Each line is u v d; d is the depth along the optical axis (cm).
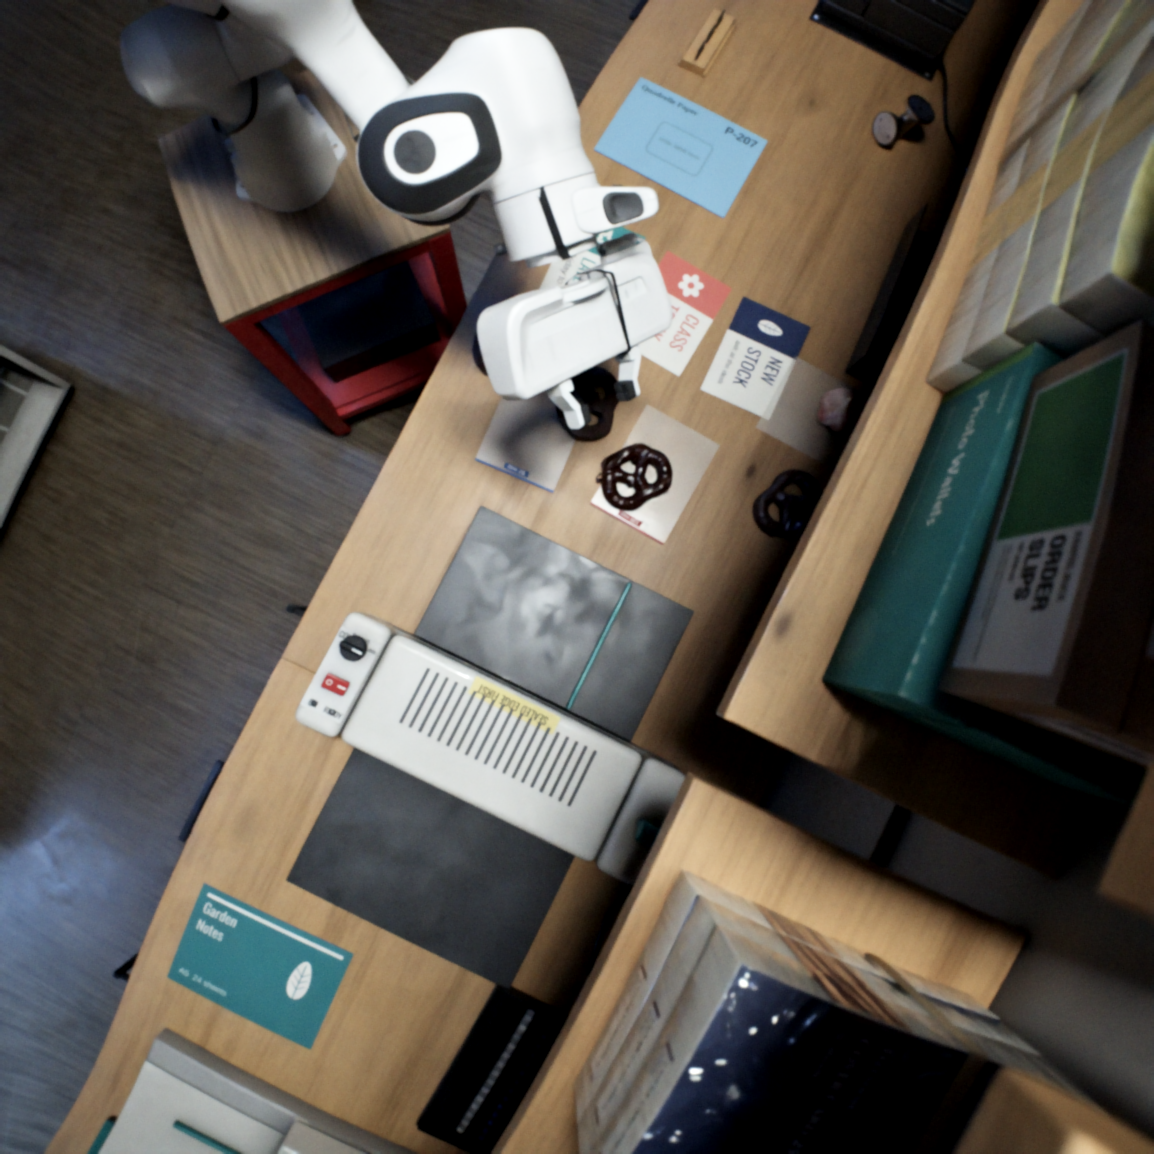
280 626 184.9
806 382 101.1
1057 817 46.7
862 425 48.2
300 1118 88.6
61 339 186.3
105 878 179.5
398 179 56.4
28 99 189.5
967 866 56.9
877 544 47.1
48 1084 175.4
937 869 60.3
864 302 102.1
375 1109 93.4
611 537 98.8
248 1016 93.2
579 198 59.0
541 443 99.1
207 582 184.7
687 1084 31.7
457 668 87.5
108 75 190.8
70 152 189.1
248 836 94.8
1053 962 42.8
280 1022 93.3
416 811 91.6
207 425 186.8
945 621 36.8
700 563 99.2
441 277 132.5
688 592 98.9
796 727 46.2
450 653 94.7
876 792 46.3
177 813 181.3
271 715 95.7
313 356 173.9
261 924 94.0
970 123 104.7
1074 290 32.9
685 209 101.7
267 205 116.4
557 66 56.3
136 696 182.4
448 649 92.7
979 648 34.2
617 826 87.3
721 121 102.4
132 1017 92.5
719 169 102.0
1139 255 30.0
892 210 103.1
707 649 98.6
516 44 54.1
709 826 45.7
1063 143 39.0
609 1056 41.2
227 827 94.7
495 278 100.1
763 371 100.8
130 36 79.0
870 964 42.9
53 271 187.1
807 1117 31.7
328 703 86.3
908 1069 32.1
